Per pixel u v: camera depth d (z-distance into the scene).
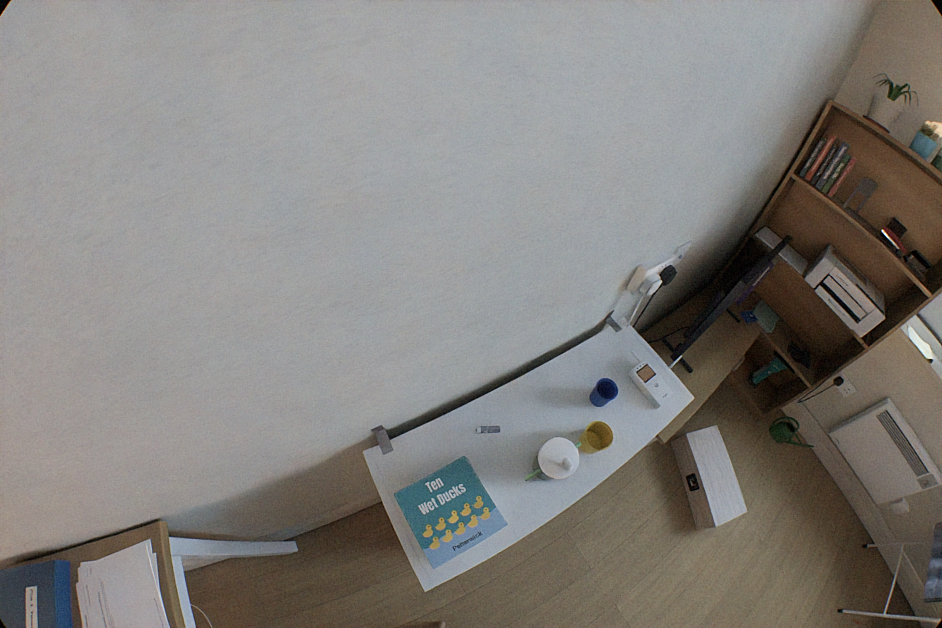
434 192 0.262
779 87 0.388
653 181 0.422
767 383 1.385
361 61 0.153
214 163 0.148
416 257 0.309
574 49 0.206
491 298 0.437
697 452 1.110
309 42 0.128
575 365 0.705
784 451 1.184
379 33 0.144
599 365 0.707
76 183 0.094
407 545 0.456
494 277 0.403
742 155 0.527
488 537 0.472
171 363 0.225
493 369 0.643
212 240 0.182
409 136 0.211
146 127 0.106
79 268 0.122
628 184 0.396
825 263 0.799
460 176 0.262
